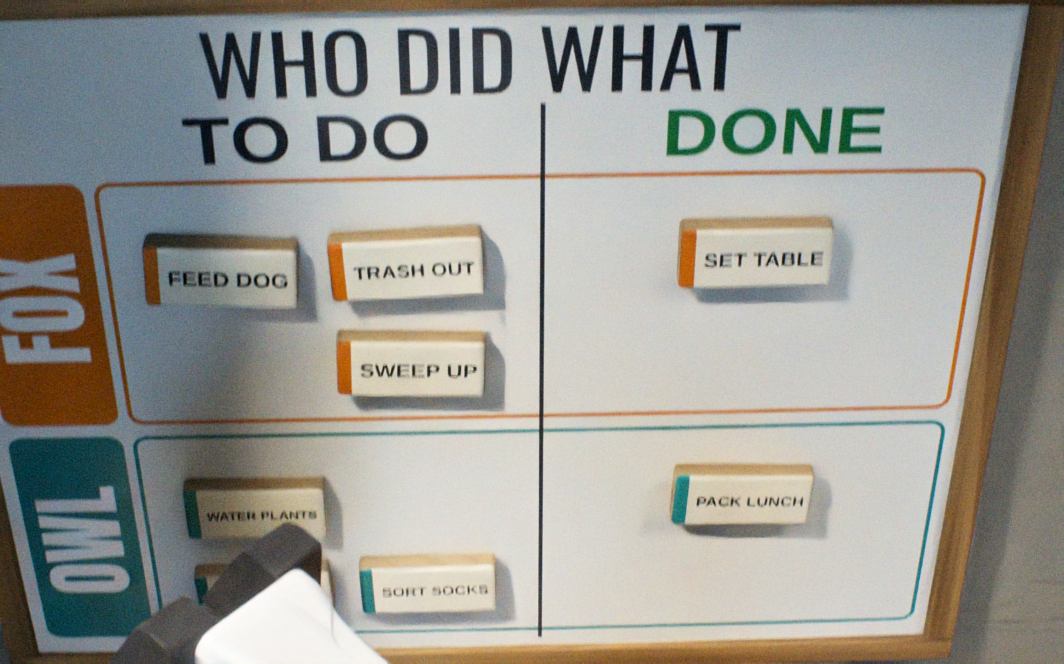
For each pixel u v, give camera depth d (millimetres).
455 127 971
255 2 921
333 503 1118
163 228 1002
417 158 981
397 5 924
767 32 944
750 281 1016
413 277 1008
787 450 1103
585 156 983
